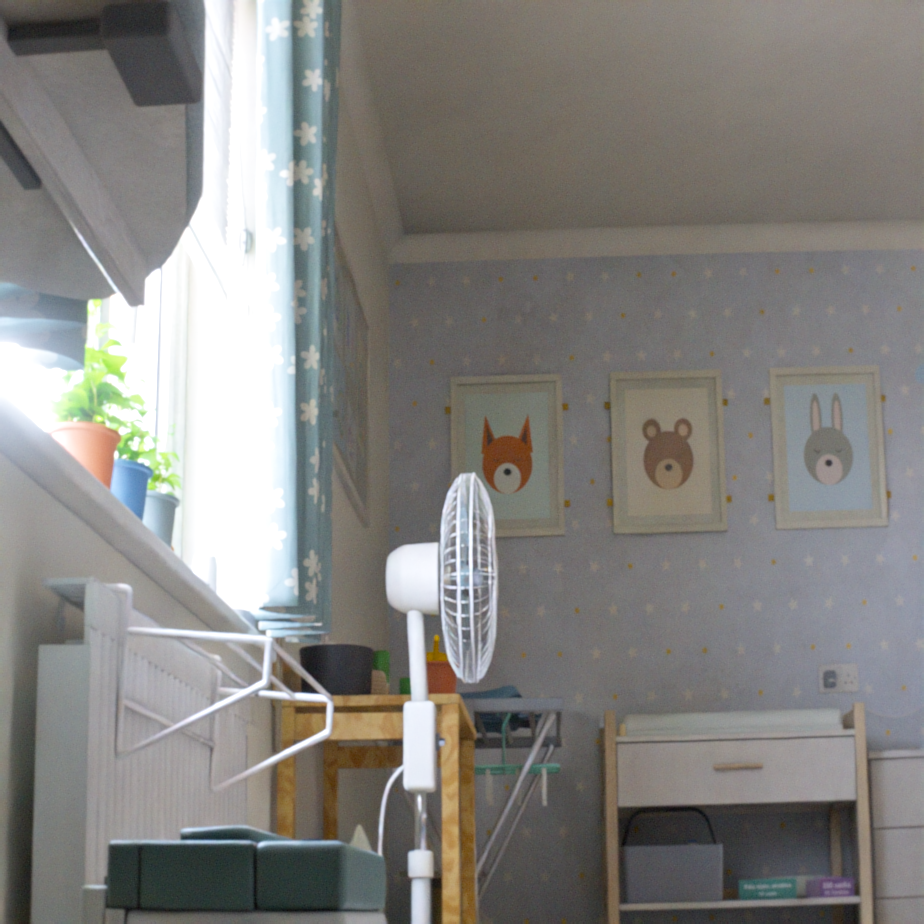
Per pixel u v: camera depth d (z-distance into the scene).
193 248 2.873
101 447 2.027
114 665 1.754
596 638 5.590
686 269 5.822
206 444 3.111
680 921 5.384
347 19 4.409
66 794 1.644
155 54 0.803
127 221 1.070
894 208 5.633
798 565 5.587
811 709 5.006
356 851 1.286
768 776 4.910
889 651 5.506
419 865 2.925
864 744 4.905
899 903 4.945
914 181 5.417
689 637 5.566
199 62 0.896
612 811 4.923
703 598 5.589
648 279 5.825
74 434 2.014
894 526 5.588
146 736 1.885
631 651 5.572
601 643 5.585
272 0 2.998
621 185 5.466
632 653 5.570
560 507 5.665
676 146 5.182
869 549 5.579
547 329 5.816
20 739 1.694
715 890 4.900
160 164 0.990
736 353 5.749
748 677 5.525
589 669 5.571
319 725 3.248
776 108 4.925
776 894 4.883
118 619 1.770
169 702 2.011
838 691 5.484
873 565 5.567
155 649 1.936
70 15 0.821
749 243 5.818
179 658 2.063
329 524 3.040
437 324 5.849
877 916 4.943
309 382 2.915
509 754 5.535
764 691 5.511
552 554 5.658
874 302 5.749
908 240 5.778
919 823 4.988
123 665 1.761
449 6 4.363
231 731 2.401
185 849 1.224
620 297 5.819
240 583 3.054
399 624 5.649
